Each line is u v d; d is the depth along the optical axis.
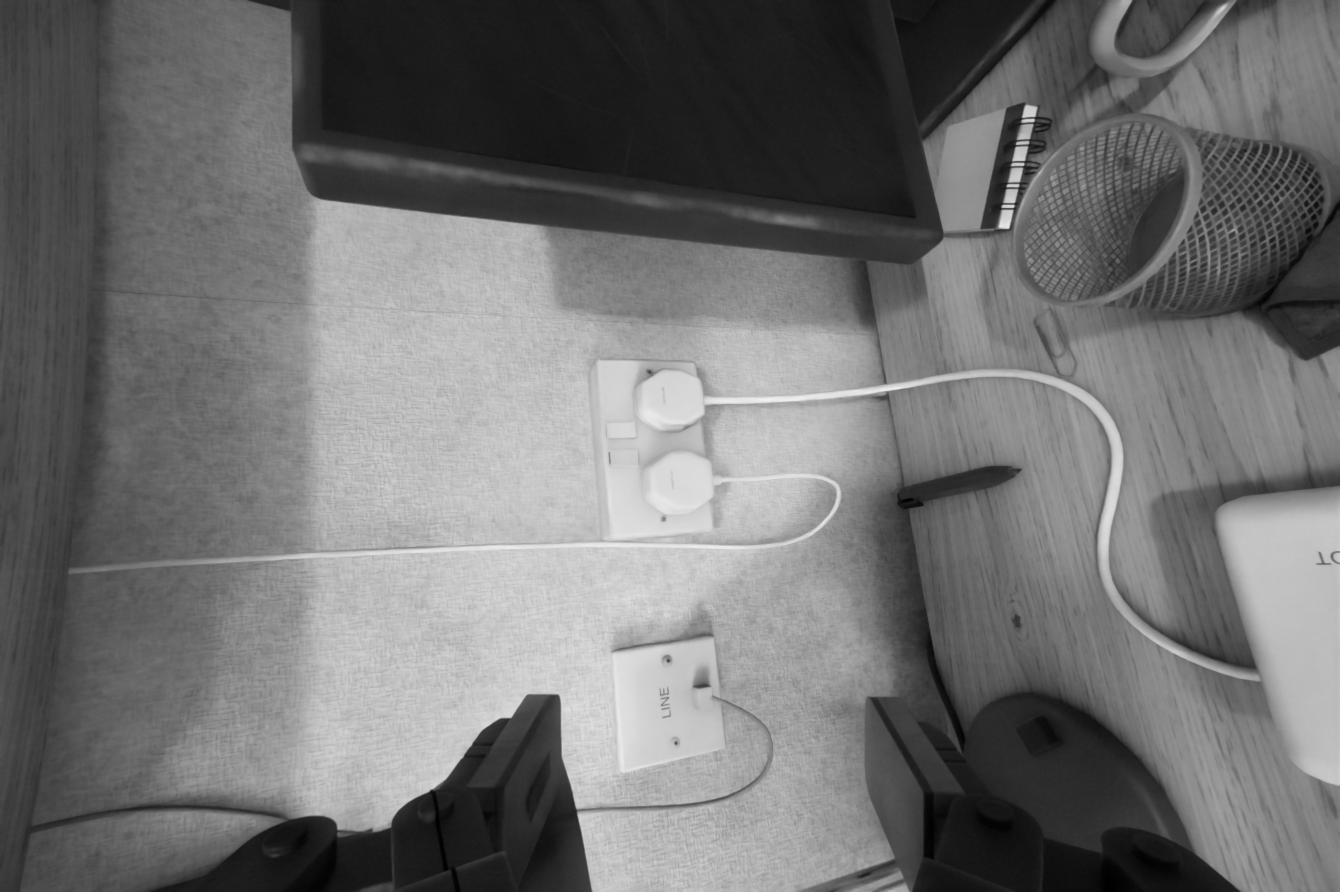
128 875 0.360
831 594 0.559
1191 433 0.337
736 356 0.577
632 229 0.308
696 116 0.312
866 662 0.557
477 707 0.436
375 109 0.251
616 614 0.485
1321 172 0.283
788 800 0.504
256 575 0.407
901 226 0.346
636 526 0.470
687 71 0.318
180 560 0.386
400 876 0.082
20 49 0.351
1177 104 0.342
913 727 0.121
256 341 0.436
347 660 0.415
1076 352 0.394
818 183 0.331
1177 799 0.352
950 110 0.480
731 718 0.501
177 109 0.451
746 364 0.579
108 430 0.397
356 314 0.463
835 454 0.594
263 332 0.439
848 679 0.547
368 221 0.481
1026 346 0.427
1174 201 0.340
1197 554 0.336
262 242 0.451
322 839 0.089
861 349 0.633
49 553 0.346
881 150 0.356
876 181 0.347
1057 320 0.406
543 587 0.469
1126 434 0.367
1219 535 0.270
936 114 0.483
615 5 0.312
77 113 0.393
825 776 0.520
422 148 0.255
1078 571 0.398
